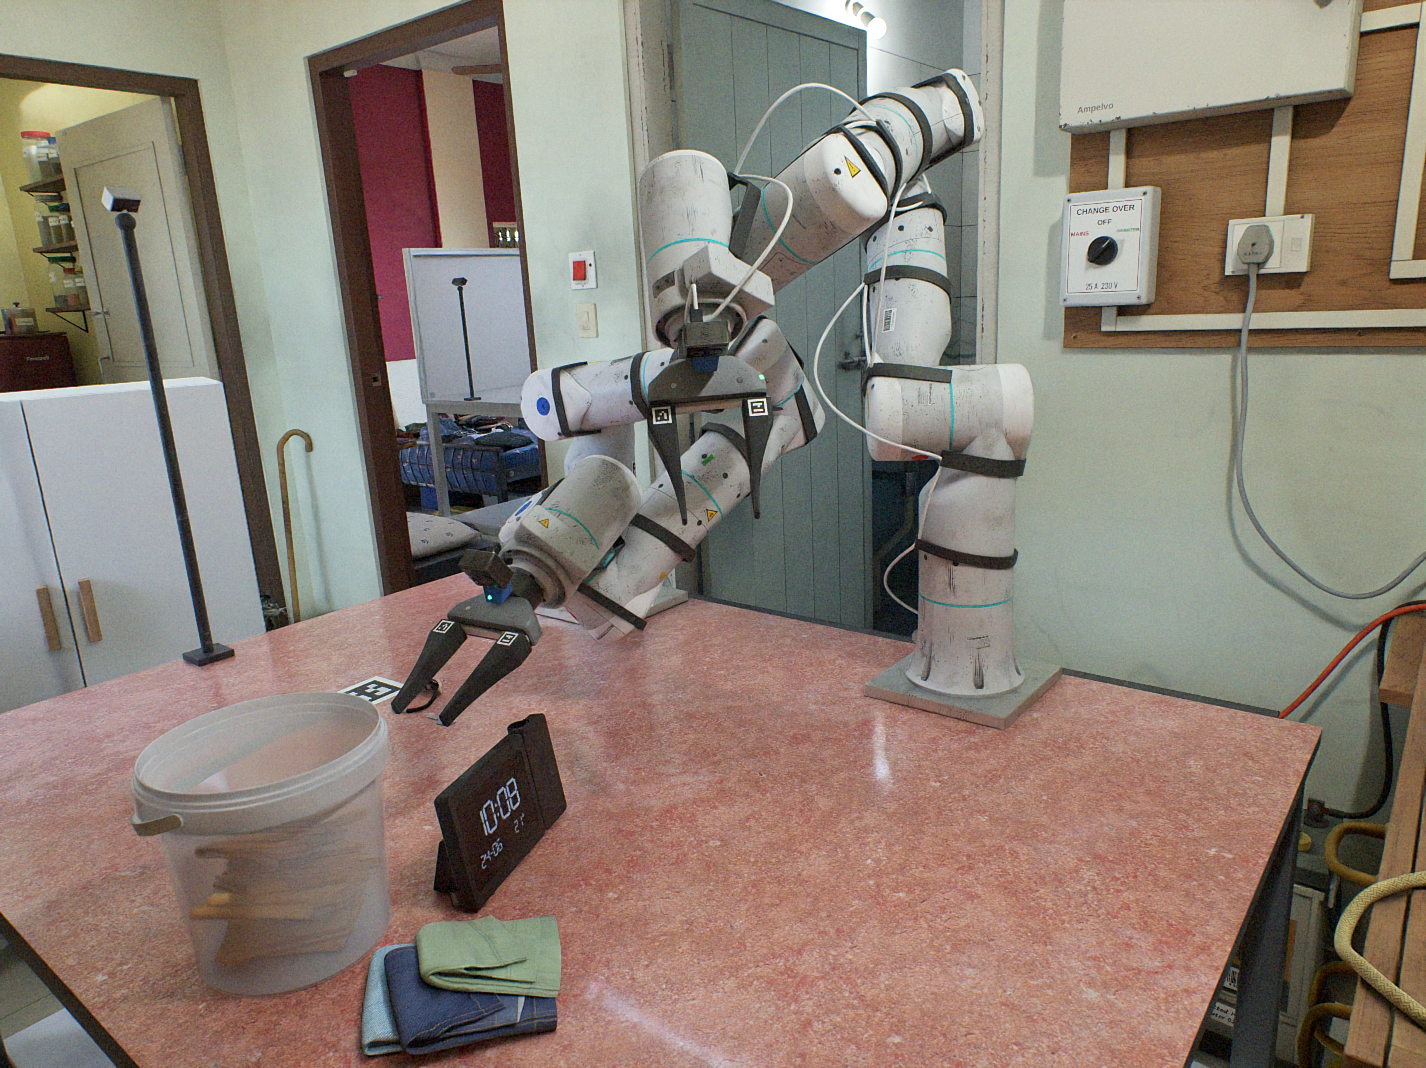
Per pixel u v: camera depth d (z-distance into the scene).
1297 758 1.101
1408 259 1.402
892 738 1.200
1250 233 1.473
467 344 4.531
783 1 3.022
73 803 1.145
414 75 6.411
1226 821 0.984
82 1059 1.417
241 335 3.406
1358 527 1.541
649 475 2.479
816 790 1.086
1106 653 1.842
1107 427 1.747
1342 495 1.545
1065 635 1.885
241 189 3.341
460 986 0.765
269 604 3.413
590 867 0.962
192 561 1.563
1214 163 1.536
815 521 2.971
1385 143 1.399
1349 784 1.633
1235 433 1.620
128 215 1.432
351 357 3.226
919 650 1.316
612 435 1.653
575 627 1.665
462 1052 0.733
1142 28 1.472
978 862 0.937
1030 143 1.719
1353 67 1.374
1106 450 1.757
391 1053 0.736
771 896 0.901
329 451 3.416
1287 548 1.611
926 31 3.757
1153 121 1.541
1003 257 1.794
